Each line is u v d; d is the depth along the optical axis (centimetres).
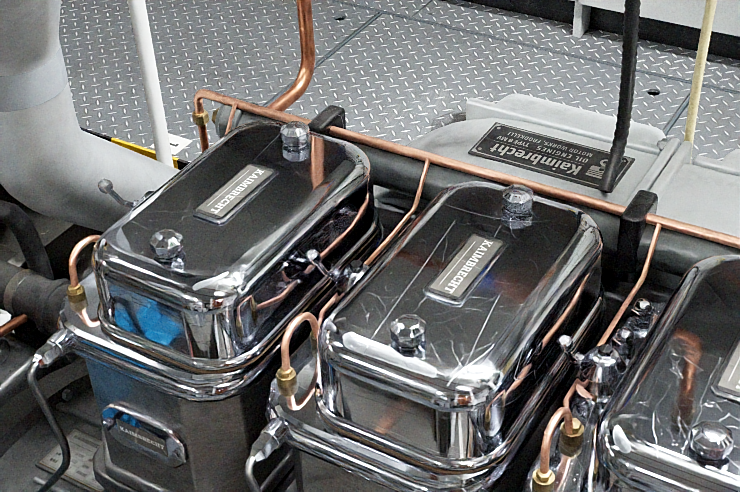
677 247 110.9
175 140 219.8
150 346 108.0
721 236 108.8
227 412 110.9
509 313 97.4
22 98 123.1
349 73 237.9
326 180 114.2
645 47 241.6
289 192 112.7
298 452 104.0
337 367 95.9
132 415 113.2
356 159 117.3
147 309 105.5
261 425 115.5
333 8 261.6
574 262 103.3
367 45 247.1
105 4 267.4
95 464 125.4
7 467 161.1
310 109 227.1
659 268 113.7
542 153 129.7
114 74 241.1
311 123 126.5
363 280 102.0
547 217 107.9
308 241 110.1
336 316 98.2
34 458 161.6
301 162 116.8
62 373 174.8
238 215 110.0
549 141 131.5
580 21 243.6
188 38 252.7
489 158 129.5
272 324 108.5
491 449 95.6
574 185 124.9
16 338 192.6
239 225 108.7
